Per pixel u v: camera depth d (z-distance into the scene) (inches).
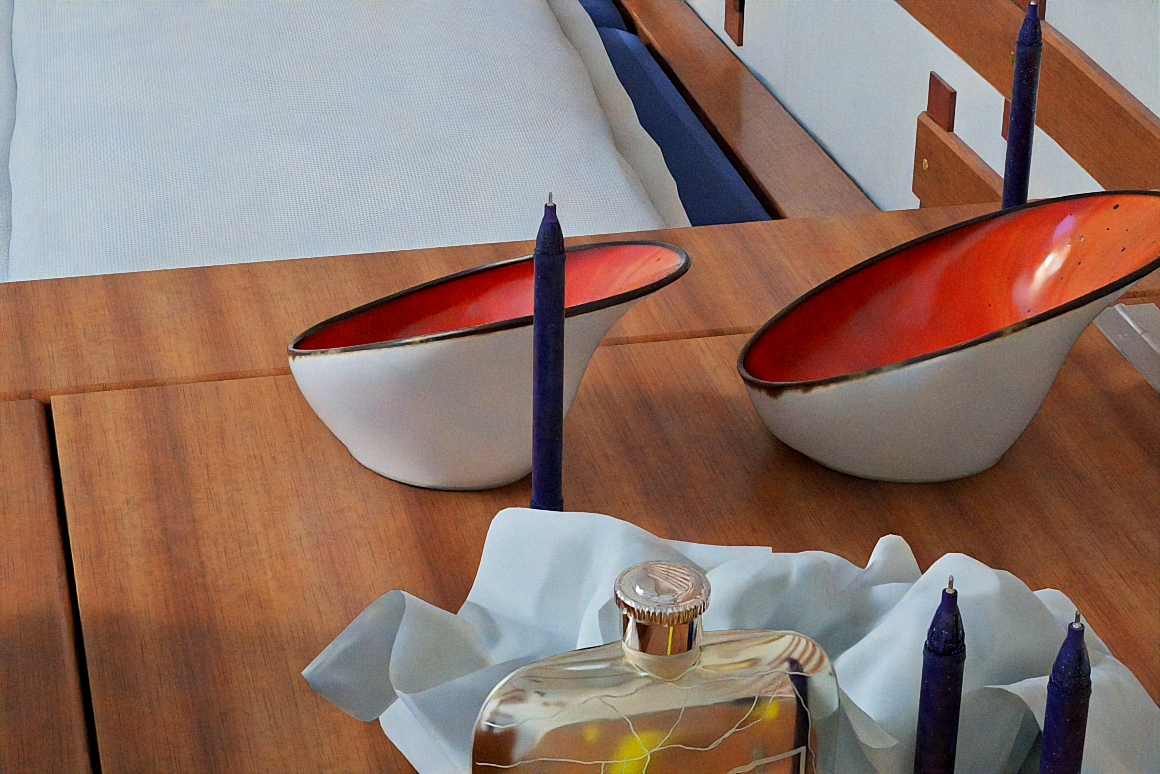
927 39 58.44
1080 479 36.01
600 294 35.54
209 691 31.22
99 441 36.52
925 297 37.47
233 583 33.33
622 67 68.59
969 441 35.40
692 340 39.54
